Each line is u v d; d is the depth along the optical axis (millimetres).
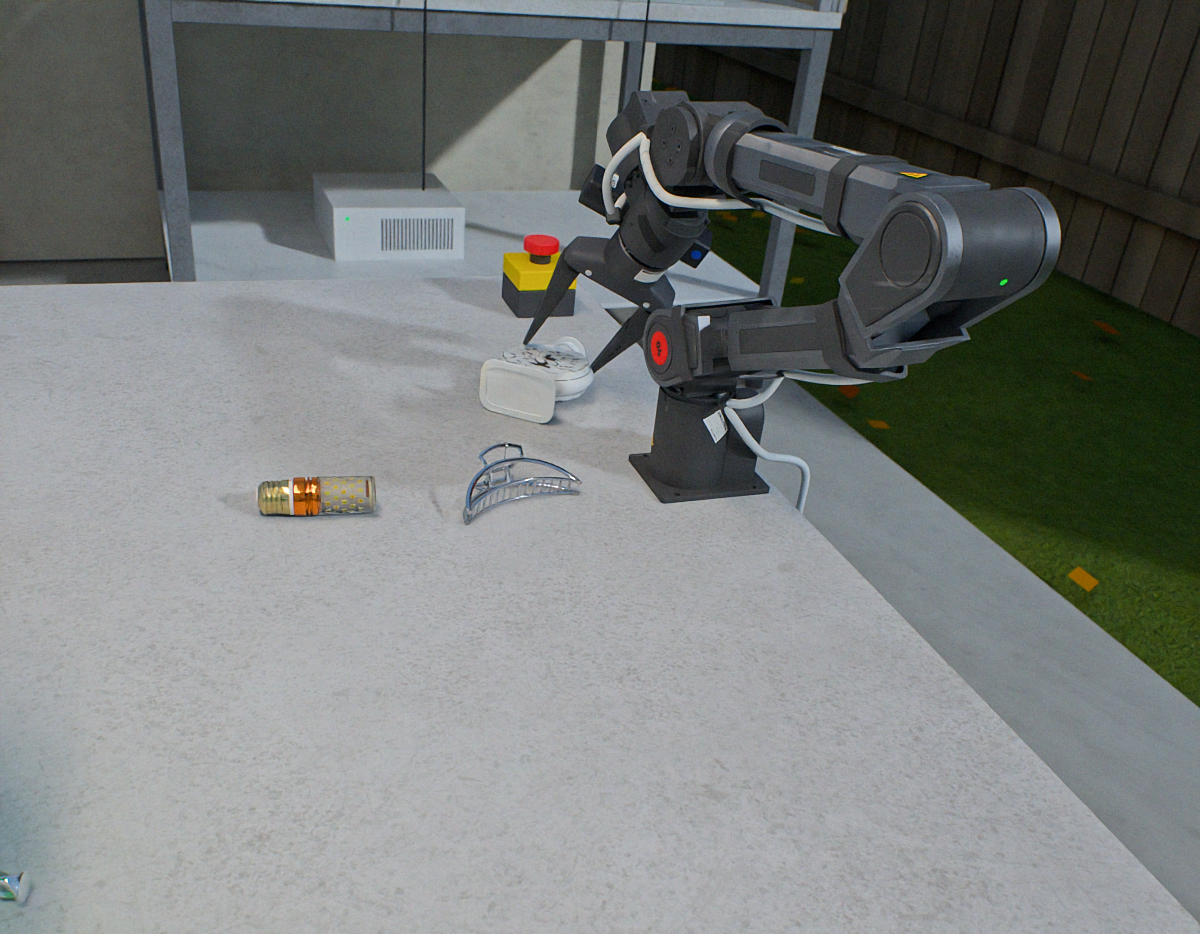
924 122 5000
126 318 1150
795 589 817
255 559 792
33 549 780
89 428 939
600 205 982
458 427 1001
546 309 1032
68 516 820
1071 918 573
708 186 878
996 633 2062
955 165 4892
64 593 739
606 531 866
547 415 1014
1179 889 1557
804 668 736
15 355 1050
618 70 3616
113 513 829
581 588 794
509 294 1270
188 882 547
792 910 563
